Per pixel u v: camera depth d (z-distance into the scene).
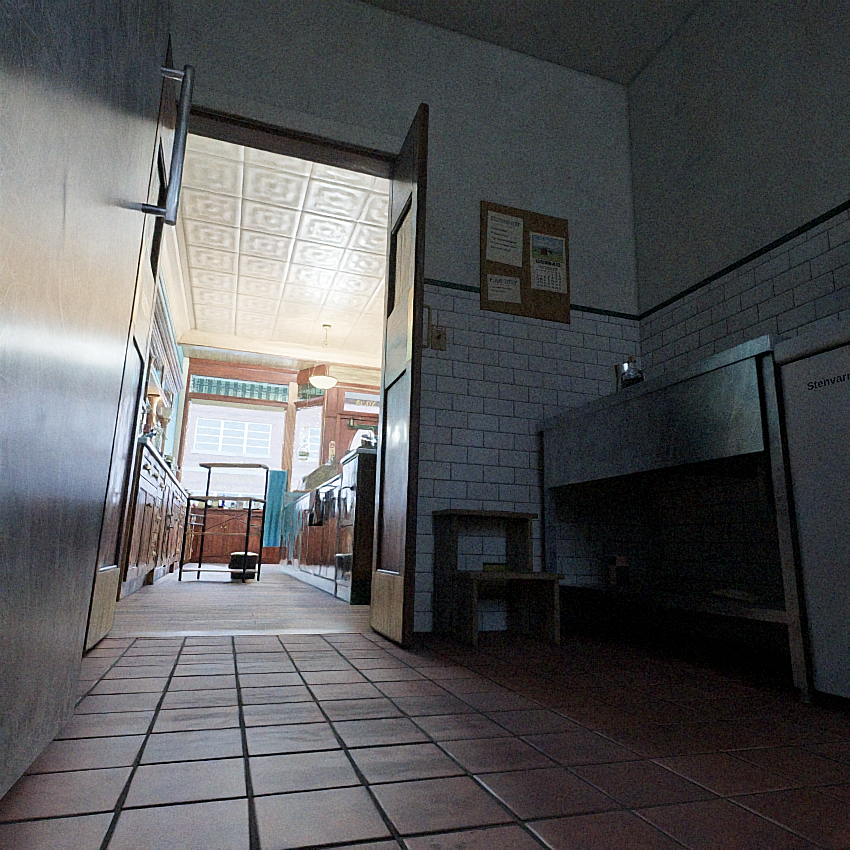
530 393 2.718
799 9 2.276
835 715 1.268
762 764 0.951
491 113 2.962
